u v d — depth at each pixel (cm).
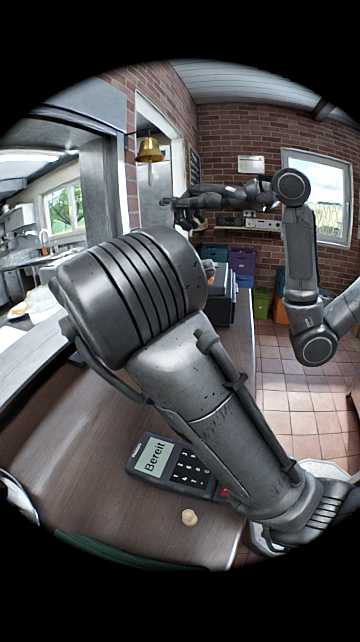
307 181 24.4
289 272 34.8
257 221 197.3
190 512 13.0
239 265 213.4
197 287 11.1
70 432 30.9
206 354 10.1
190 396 9.5
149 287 9.3
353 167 143.9
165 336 10.3
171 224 183.5
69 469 23.8
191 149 160.5
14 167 165.1
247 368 46.5
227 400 10.3
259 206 32.1
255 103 139.7
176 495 21.9
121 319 8.6
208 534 15.7
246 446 10.3
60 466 23.9
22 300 309.7
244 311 73.0
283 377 156.0
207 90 122.3
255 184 29.9
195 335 10.4
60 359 50.8
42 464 23.2
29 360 39.2
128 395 10.4
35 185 257.3
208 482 20.9
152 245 9.9
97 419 34.4
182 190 162.7
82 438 30.1
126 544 13.4
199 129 178.1
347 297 33.8
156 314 10.0
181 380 9.4
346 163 147.9
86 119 34.6
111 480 23.5
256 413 10.3
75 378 44.5
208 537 15.2
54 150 62.8
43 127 28.7
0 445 23.2
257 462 10.3
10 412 31.9
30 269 281.3
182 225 40.4
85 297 7.8
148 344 10.0
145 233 10.5
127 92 50.2
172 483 20.9
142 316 9.3
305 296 33.9
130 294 8.8
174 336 10.3
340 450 86.0
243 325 64.3
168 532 16.2
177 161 149.4
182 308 10.9
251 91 112.9
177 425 10.2
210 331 10.2
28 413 33.0
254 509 10.7
